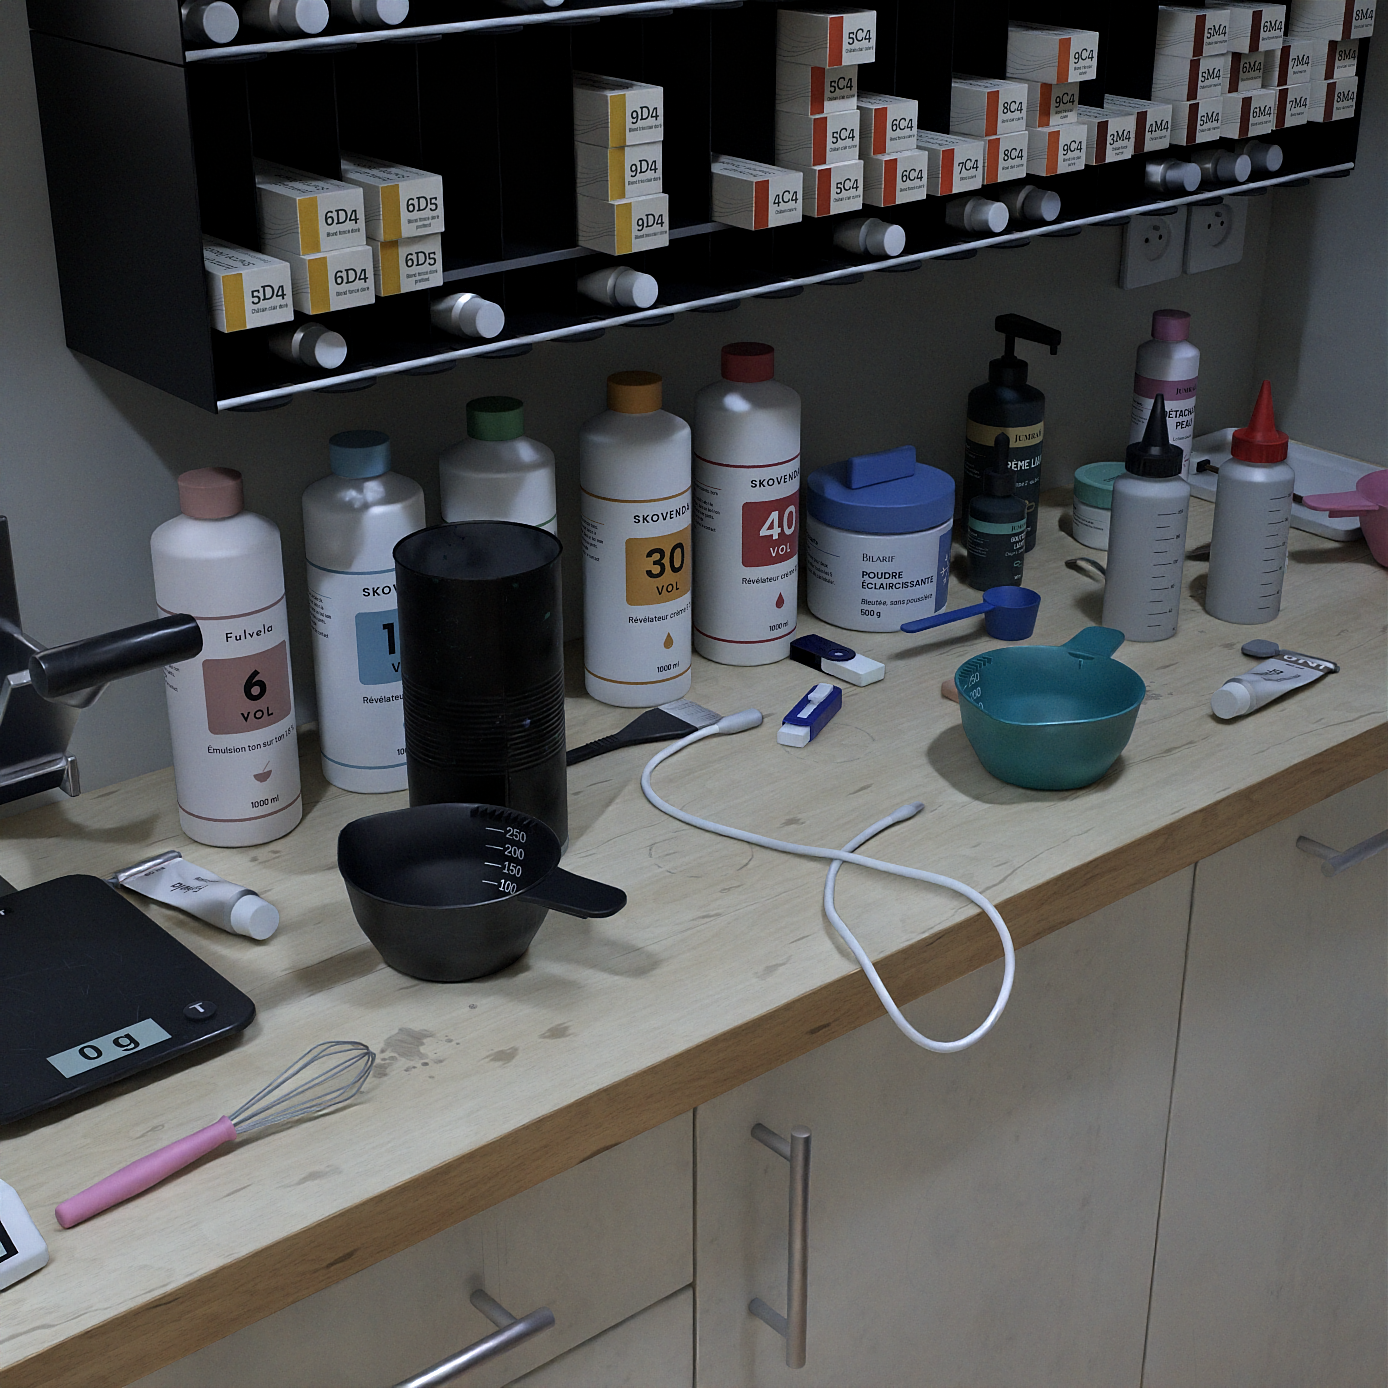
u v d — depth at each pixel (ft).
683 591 5.234
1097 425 6.804
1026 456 6.105
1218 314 7.023
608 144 4.540
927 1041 4.240
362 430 4.728
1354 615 5.835
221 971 4.215
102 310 4.358
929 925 4.374
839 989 4.203
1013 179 5.677
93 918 4.278
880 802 4.855
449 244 4.713
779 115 4.956
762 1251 4.443
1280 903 5.341
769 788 4.917
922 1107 4.644
